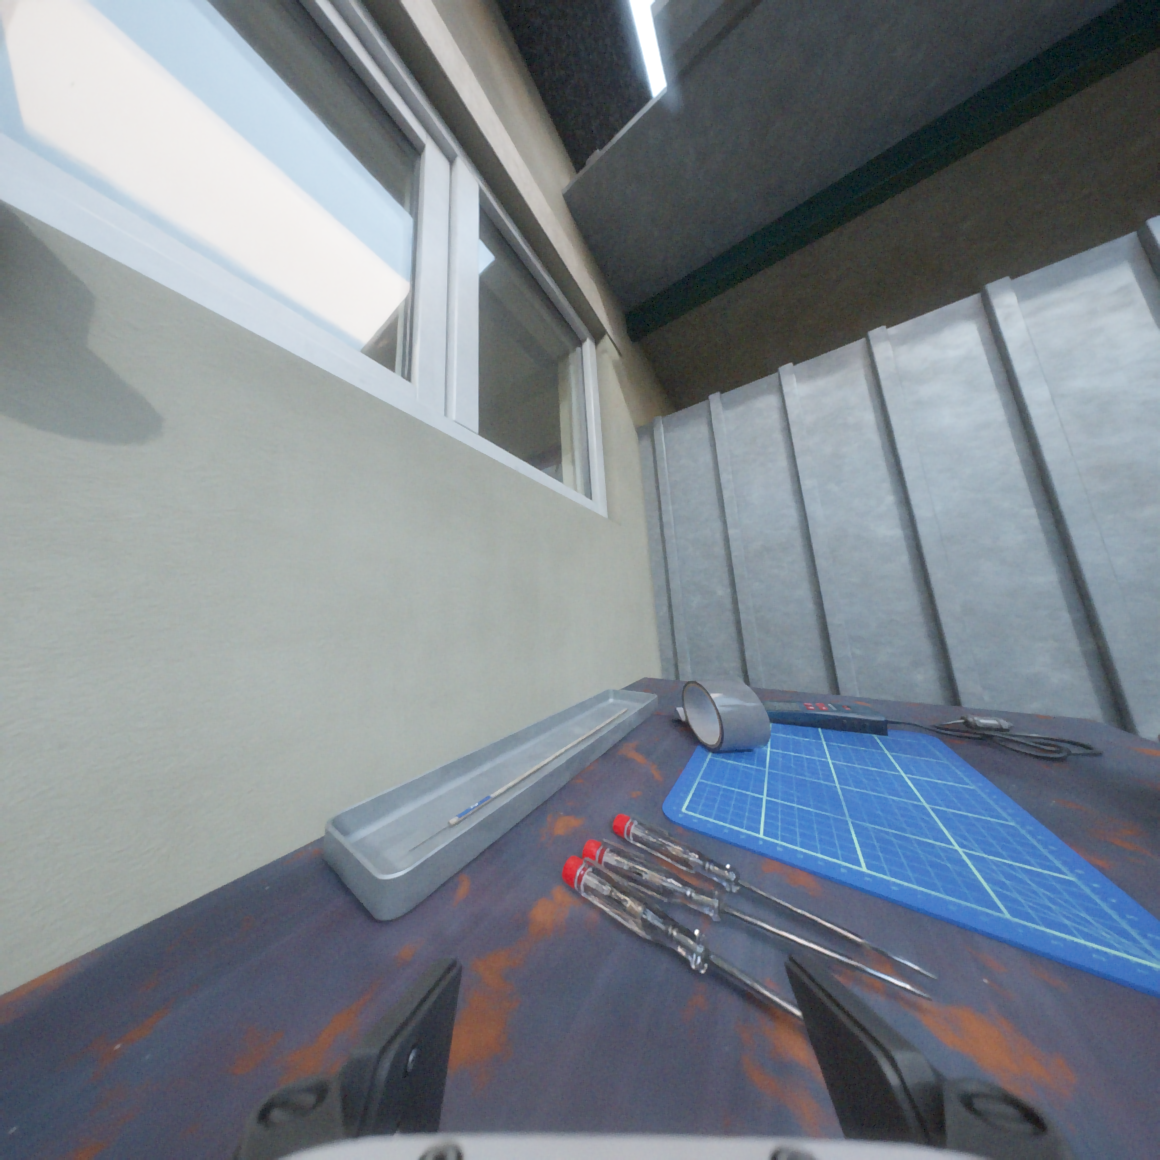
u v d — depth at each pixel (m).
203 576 0.225
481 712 0.406
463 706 0.385
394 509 0.347
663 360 1.430
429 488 0.388
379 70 0.482
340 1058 0.104
